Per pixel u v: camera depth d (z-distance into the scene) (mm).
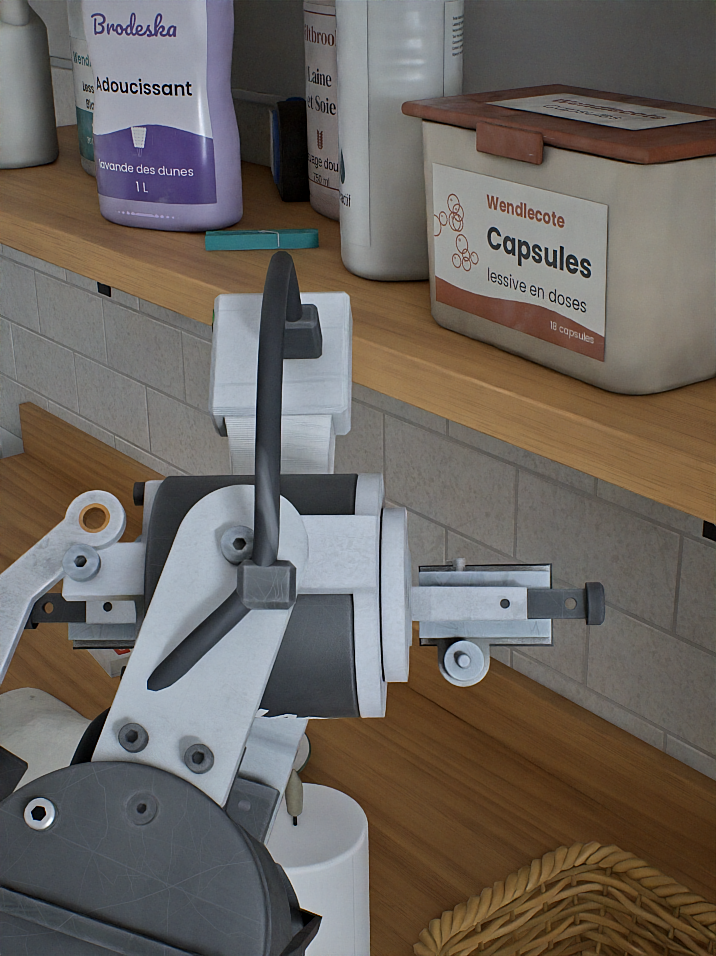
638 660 983
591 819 1014
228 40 925
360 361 740
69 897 271
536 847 986
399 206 812
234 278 849
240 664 289
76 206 1042
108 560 313
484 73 959
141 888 271
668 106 688
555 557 1023
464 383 680
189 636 287
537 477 1017
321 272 859
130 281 909
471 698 1117
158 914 269
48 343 1589
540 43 913
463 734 1117
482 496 1069
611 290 628
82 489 1576
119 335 1453
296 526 299
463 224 703
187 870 271
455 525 1103
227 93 940
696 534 912
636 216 608
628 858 861
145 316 1402
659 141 600
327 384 367
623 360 637
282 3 1110
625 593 976
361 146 805
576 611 430
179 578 296
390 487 1157
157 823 275
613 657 1002
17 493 1568
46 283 1554
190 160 935
